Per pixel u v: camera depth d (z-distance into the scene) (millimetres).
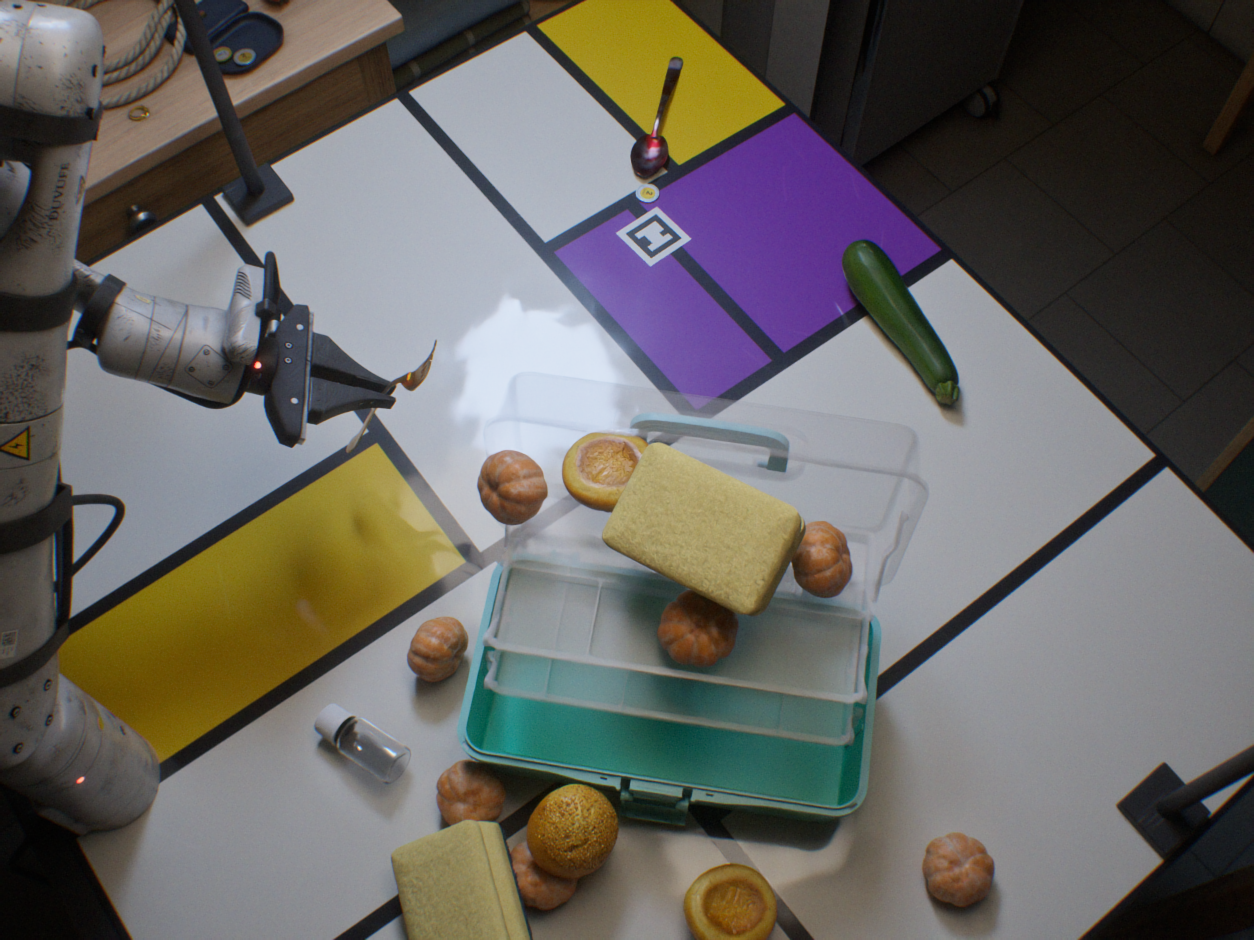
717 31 2228
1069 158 2507
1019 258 2389
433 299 1330
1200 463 2186
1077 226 2427
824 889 1054
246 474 1234
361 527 1208
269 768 1100
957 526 1210
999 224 2427
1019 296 2349
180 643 1153
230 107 1259
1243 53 2632
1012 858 1064
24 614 792
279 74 1432
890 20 2032
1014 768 1101
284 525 1209
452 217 1380
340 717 1092
